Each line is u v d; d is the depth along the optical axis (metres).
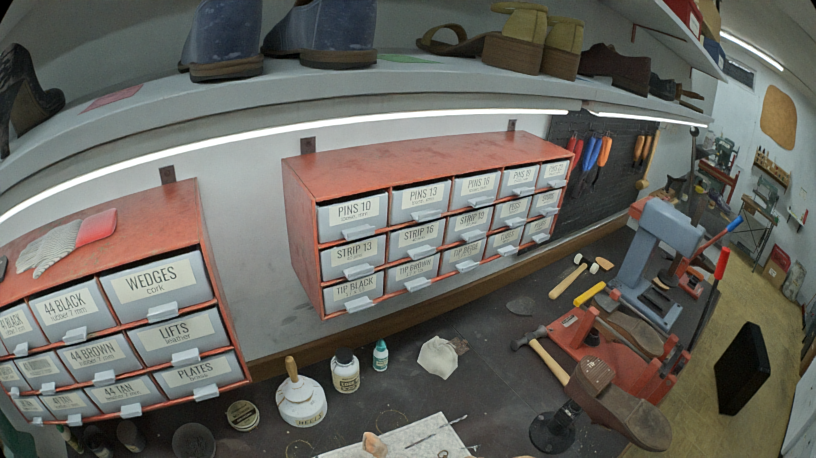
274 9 0.433
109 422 0.543
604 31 0.853
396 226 0.569
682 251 0.932
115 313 0.336
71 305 0.281
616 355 0.917
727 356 1.668
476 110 0.372
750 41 1.905
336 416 0.737
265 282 0.682
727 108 3.183
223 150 0.509
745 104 2.873
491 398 0.812
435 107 0.337
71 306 0.281
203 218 0.471
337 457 0.644
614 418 0.520
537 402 0.801
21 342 0.217
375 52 0.278
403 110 0.320
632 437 0.471
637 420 0.492
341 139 0.621
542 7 0.354
